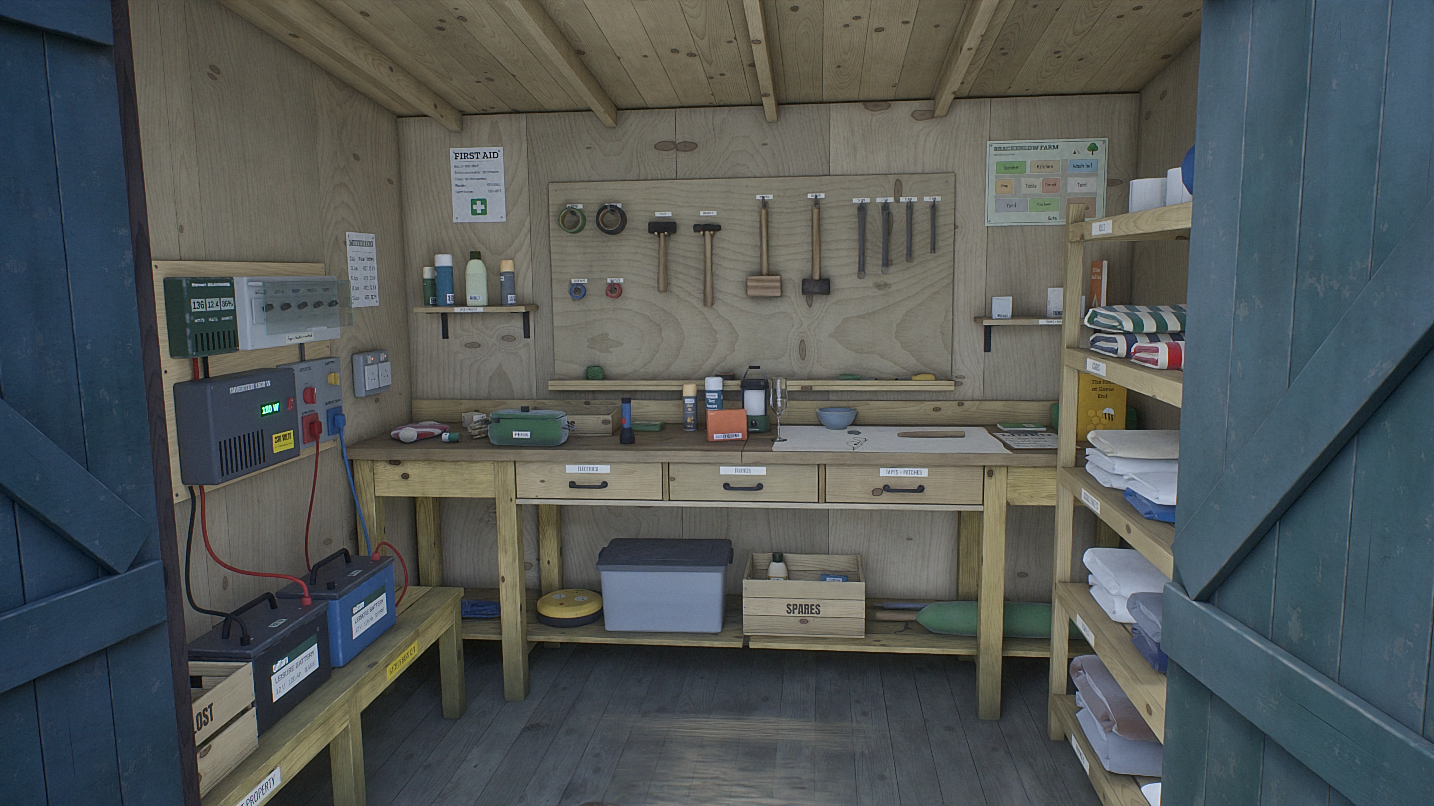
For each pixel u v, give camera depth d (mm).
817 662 3550
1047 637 3190
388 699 3286
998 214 3394
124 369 1415
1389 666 906
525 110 3529
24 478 1243
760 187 3465
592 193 3537
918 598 3619
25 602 1272
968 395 3495
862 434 3311
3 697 1244
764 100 3174
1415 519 871
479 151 3576
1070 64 3021
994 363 3469
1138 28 2717
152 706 1477
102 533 1359
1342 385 935
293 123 2889
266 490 2752
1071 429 2807
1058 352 3439
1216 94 1185
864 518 3601
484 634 3307
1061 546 2857
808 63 3013
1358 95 936
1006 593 3578
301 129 2934
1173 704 1316
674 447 3113
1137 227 2144
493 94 3335
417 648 2806
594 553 3741
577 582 3766
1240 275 1140
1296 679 1013
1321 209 993
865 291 3473
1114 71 3089
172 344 2305
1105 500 2408
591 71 3090
